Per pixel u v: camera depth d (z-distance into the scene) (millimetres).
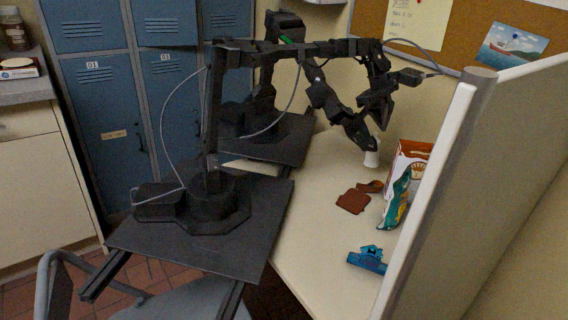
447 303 816
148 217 834
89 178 2019
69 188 1387
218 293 1032
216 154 775
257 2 1674
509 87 353
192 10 1452
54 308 702
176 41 1497
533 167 613
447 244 532
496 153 442
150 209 825
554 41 729
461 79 321
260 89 1138
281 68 1653
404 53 1036
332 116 923
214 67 665
